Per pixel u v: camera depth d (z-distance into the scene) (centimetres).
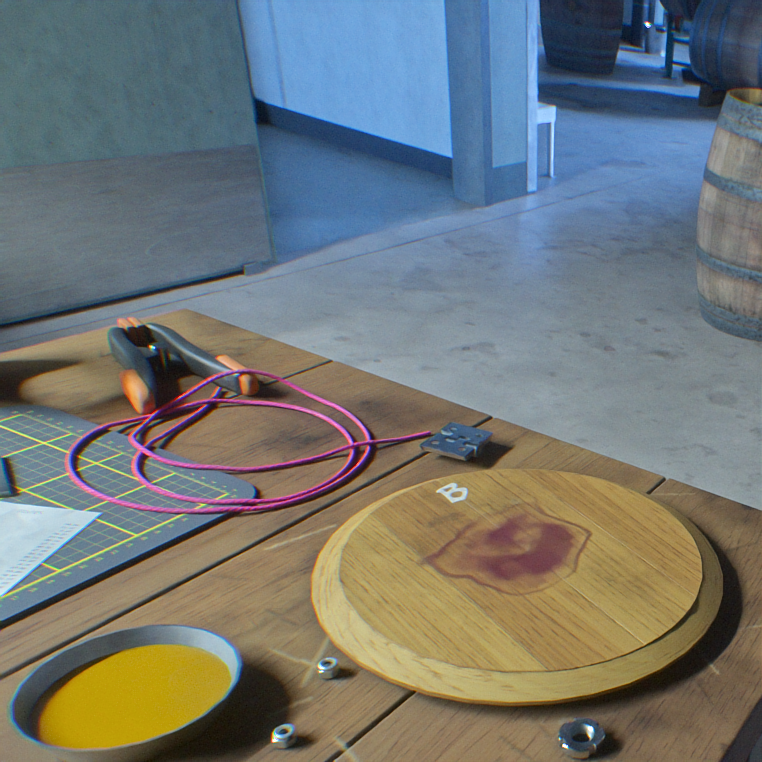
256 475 76.2
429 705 57.2
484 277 356.7
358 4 448.7
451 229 400.2
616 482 82.8
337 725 55.1
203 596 63.2
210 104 295.3
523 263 377.0
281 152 459.0
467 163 429.1
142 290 293.9
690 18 850.9
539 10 811.7
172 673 55.5
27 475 71.7
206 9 286.2
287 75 482.6
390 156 477.8
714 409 285.7
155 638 57.3
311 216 386.2
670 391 292.6
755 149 306.0
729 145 311.7
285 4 465.3
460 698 56.4
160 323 97.4
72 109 262.4
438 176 468.0
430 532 68.8
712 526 78.7
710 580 68.9
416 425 86.7
